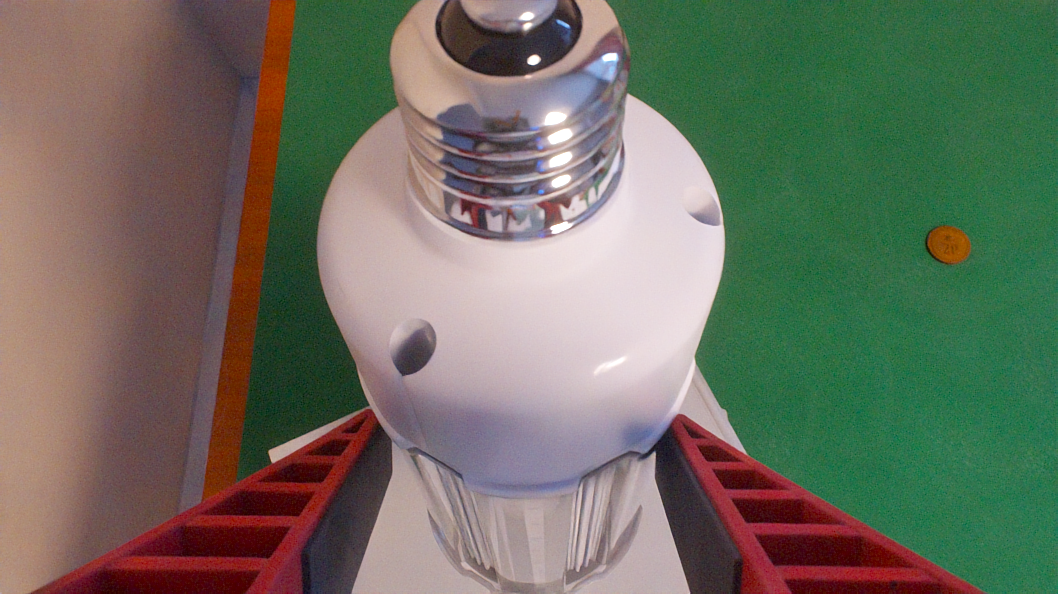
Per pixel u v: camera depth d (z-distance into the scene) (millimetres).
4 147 737
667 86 560
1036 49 551
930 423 475
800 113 546
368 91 573
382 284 103
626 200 102
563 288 100
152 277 987
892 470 468
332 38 590
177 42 1055
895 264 508
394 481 283
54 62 808
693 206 115
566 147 83
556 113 80
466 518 172
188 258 1078
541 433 106
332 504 108
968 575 448
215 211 1159
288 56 588
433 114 81
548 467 119
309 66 583
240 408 505
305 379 508
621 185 99
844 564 100
